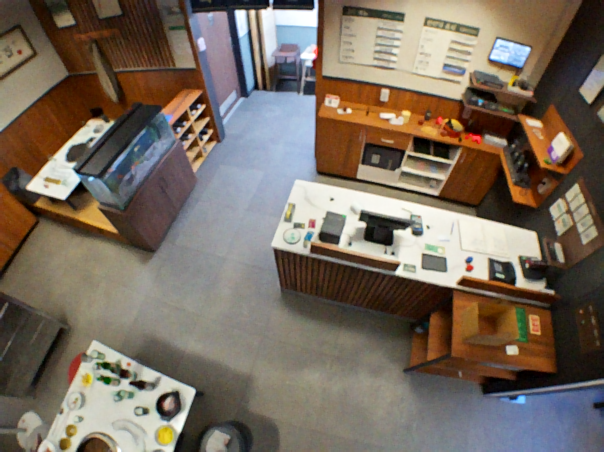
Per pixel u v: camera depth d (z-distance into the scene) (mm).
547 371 1288
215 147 3947
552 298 1448
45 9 2618
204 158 3747
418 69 2346
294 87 4826
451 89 2394
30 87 3025
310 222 2000
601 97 1251
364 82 2651
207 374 2257
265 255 2913
